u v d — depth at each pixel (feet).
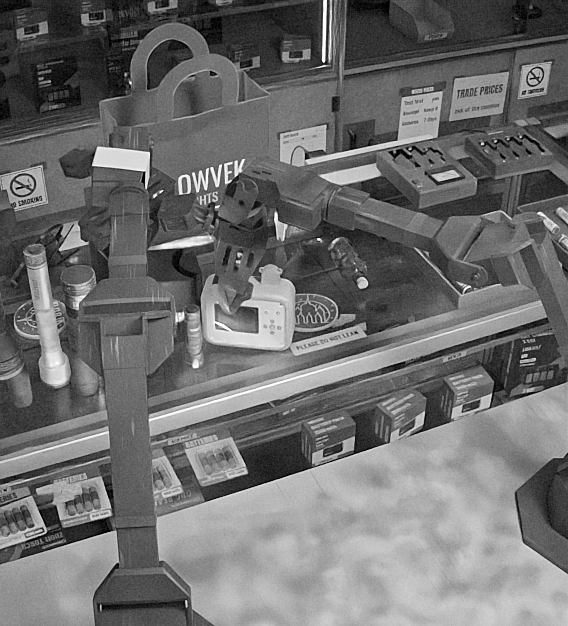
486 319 4.897
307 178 4.031
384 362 4.759
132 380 3.310
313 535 4.257
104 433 4.296
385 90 10.107
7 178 8.811
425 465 4.572
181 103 5.310
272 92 9.434
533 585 4.037
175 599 3.372
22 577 4.057
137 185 3.894
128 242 3.745
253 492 4.445
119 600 3.352
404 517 4.333
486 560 4.144
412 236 3.855
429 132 10.647
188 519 4.321
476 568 4.112
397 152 5.929
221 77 4.887
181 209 4.264
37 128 8.724
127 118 5.193
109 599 3.352
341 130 10.085
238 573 4.098
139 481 3.341
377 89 10.061
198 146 5.092
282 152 9.873
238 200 4.133
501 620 3.906
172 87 4.784
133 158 3.994
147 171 4.030
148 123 4.882
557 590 4.014
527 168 5.913
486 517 4.328
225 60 4.826
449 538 4.240
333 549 4.198
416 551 4.187
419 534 4.259
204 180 5.222
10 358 4.474
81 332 3.348
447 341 4.860
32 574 4.071
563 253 5.171
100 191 3.914
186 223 4.256
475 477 4.512
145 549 3.362
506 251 3.603
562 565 4.079
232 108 5.055
